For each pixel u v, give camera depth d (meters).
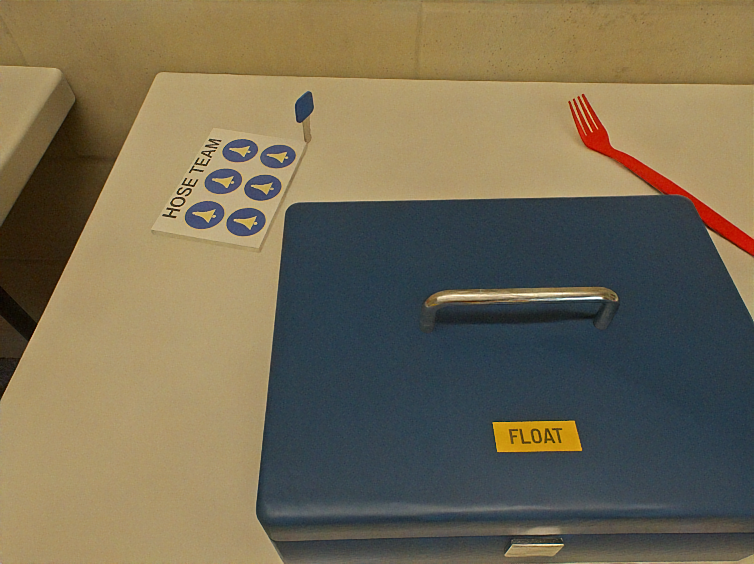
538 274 0.318
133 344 0.397
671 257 0.325
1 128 0.537
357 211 0.347
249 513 0.329
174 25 0.562
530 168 0.505
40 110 0.565
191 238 0.451
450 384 0.277
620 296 0.308
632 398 0.273
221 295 0.422
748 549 0.290
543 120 0.545
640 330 0.296
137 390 0.376
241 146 0.514
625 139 0.528
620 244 0.331
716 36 0.549
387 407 0.270
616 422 0.265
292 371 0.281
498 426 0.264
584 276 0.317
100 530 0.325
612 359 0.285
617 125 0.540
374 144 0.525
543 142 0.526
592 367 0.283
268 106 0.559
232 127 0.539
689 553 0.296
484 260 0.324
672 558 0.305
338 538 0.259
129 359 0.390
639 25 0.543
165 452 0.351
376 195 0.485
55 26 0.570
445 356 0.286
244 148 0.512
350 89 0.575
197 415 0.365
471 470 0.252
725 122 0.541
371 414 0.268
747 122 0.541
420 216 0.344
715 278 0.316
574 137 0.530
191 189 0.481
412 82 0.582
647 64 0.573
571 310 0.303
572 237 0.334
